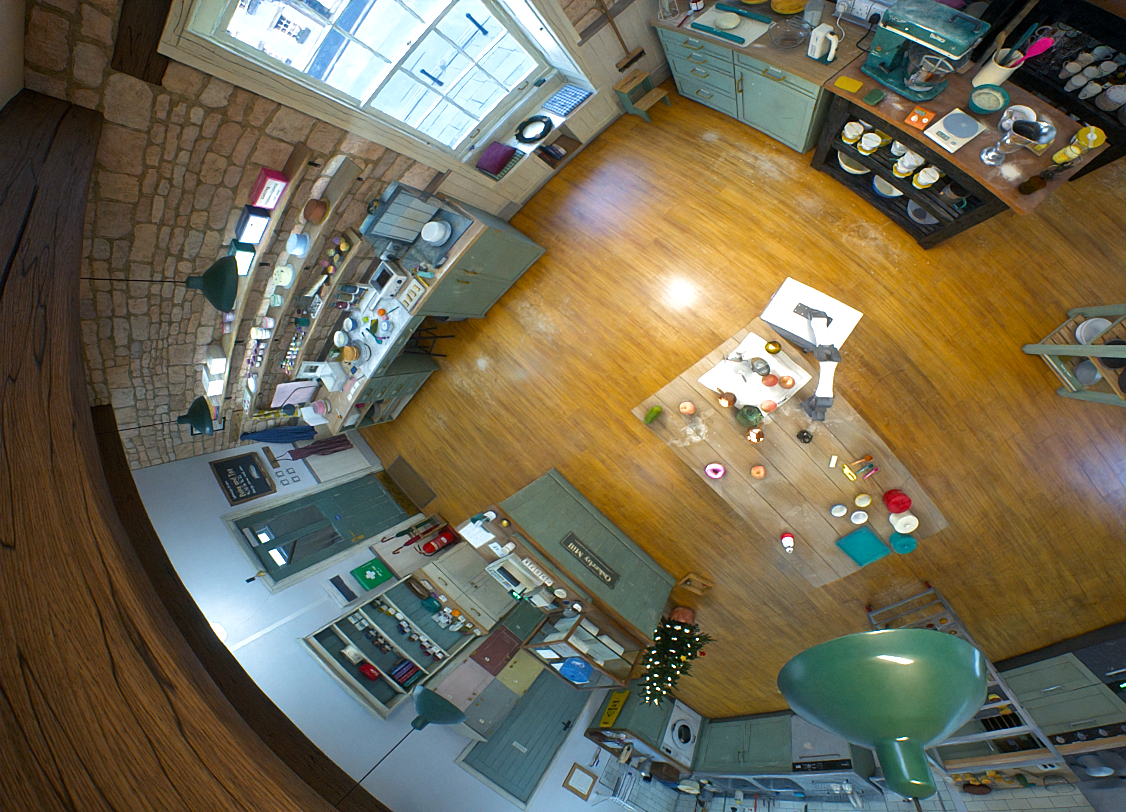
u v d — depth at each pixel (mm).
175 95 722
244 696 1034
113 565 202
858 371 2027
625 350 2726
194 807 106
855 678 364
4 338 222
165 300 1443
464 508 3829
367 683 2091
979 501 1690
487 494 3623
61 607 147
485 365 3312
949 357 1713
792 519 1660
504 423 3340
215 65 698
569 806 1844
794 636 2444
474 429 3516
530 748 2271
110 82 550
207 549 2187
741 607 2643
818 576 1620
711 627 2801
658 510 2843
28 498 176
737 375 1684
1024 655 1455
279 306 2007
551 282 2878
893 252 1757
